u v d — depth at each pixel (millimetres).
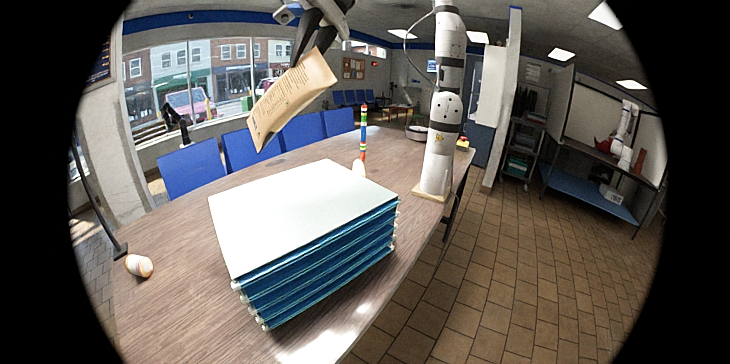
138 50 1531
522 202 2172
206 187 677
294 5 281
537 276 1199
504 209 2034
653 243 1076
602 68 2471
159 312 233
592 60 2434
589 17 1143
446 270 1343
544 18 1941
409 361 801
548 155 3449
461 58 488
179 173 1000
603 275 1018
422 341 899
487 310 1028
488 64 1810
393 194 395
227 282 346
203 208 558
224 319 273
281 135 1747
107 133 480
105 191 525
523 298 1056
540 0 1492
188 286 310
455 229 1744
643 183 1062
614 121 1772
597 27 1222
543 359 645
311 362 239
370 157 986
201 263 372
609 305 747
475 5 2490
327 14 249
